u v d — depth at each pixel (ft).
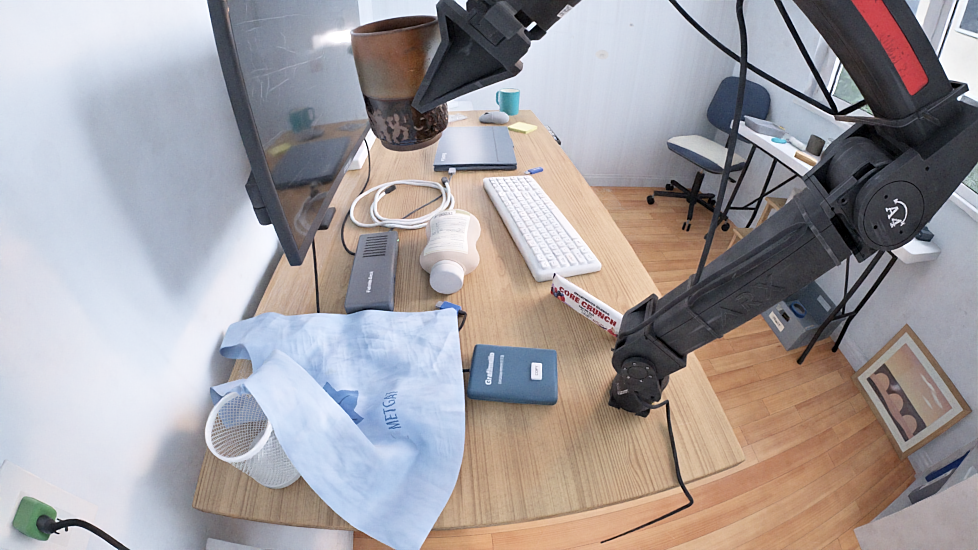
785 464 3.022
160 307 1.100
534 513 1.035
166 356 1.104
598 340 1.600
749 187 6.352
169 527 0.858
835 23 0.350
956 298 2.131
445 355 1.494
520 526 2.879
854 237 0.559
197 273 1.374
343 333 1.567
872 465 2.682
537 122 4.003
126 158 0.882
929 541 1.224
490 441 1.242
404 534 0.919
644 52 5.823
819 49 3.767
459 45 0.610
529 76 6.101
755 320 4.785
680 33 5.516
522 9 0.573
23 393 0.425
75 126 0.614
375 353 1.466
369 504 1.006
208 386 1.365
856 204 0.483
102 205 0.785
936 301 2.445
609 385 1.417
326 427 1.063
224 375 1.514
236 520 1.302
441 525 1.002
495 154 3.022
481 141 3.272
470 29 0.514
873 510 2.252
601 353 1.544
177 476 1.005
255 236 1.957
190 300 1.309
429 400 1.273
